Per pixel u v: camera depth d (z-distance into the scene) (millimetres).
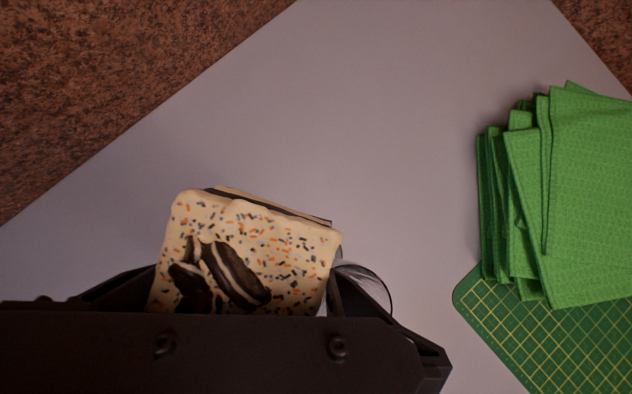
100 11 242
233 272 100
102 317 59
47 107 278
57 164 348
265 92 411
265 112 409
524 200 349
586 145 355
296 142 411
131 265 377
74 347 53
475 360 418
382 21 437
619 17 420
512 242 357
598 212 344
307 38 422
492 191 398
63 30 233
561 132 358
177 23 307
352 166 417
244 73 409
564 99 373
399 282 413
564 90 378
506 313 425
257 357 54
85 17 237
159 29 297
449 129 437
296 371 52
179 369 50
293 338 58
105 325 58
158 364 51
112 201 380
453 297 418
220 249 103
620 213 346
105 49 272
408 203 422
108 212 378
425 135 432
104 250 375
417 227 421
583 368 432
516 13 462
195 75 398
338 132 418
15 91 245
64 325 57
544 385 424
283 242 112
